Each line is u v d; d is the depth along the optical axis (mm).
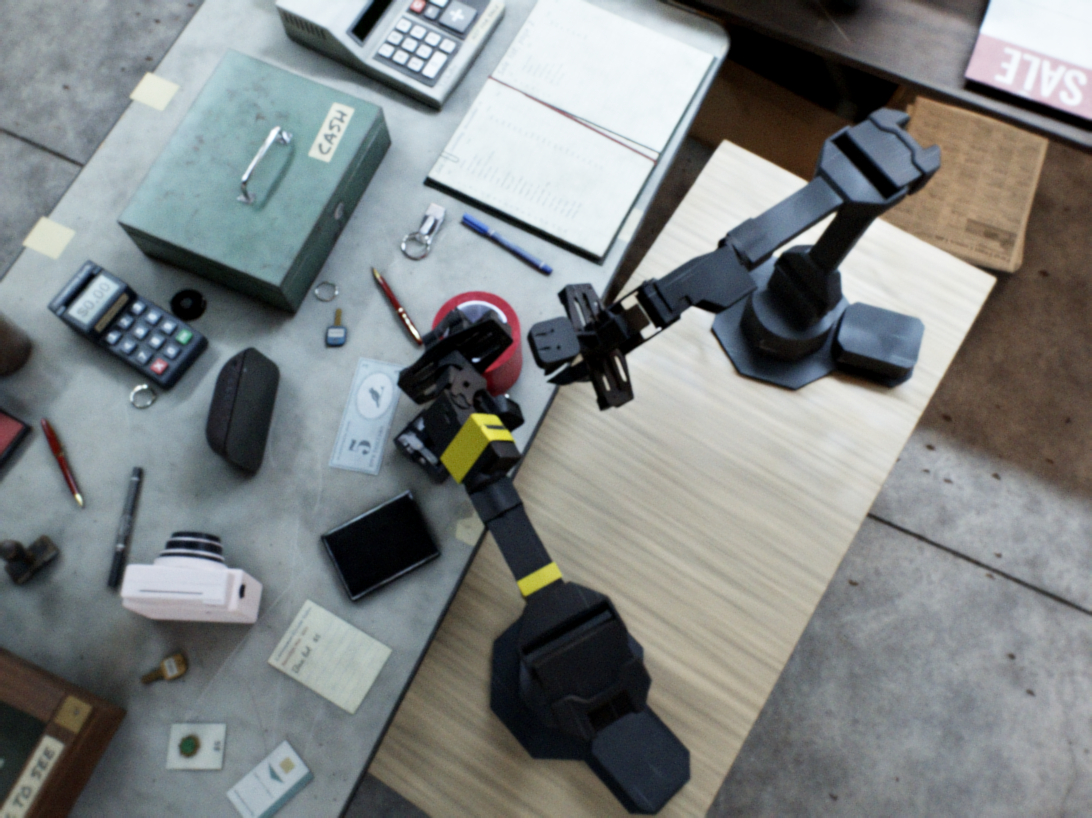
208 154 1393
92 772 1210
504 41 1563
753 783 1888
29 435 1355
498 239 1437
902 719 1924
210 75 1546
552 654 958
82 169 1492
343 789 1202
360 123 1408
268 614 1271
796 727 1920
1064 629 1977
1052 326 2192
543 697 1215
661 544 1443
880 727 1919
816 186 1130
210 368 1384
